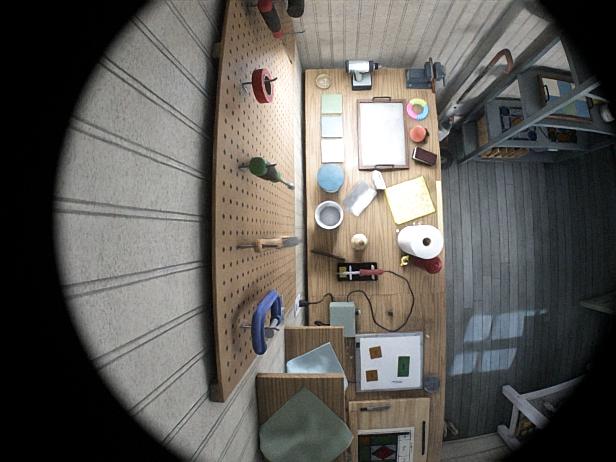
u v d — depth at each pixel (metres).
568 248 2.129
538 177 2.166
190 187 0.328
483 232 2.136
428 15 1.006
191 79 0.322
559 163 2.175
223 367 0.352
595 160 2.180
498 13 0.951
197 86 0.339
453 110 1.699
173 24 0.268
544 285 2.110
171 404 0.252
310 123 1.306
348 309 1.168
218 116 0.366
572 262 2.121
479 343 2.080
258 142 0.555
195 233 0.339
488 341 2.081
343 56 1.296
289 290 0.842
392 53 1.273
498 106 1.667
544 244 2.131
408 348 1.220
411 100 1.315
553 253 2.126
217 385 0.342
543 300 2.102
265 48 0.598
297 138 1.200
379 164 1.237
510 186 2.160
